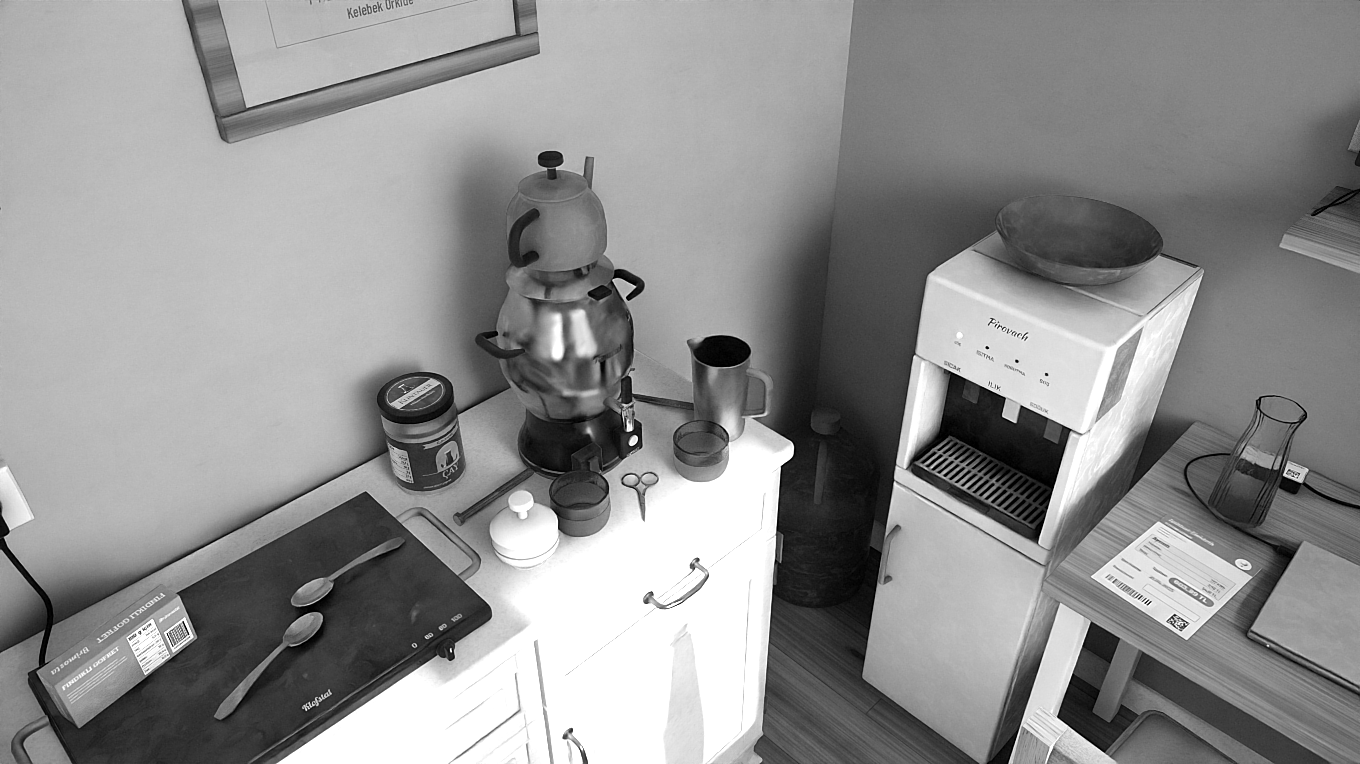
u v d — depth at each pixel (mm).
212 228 1215
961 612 1868
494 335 1364
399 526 1351
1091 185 1733
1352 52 1380
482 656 1222
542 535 1299
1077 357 1460
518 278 1334
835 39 1934
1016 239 1625
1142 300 1527
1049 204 1660
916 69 1887
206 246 1219
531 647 1300
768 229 2040
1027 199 1652
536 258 1273
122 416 1234
